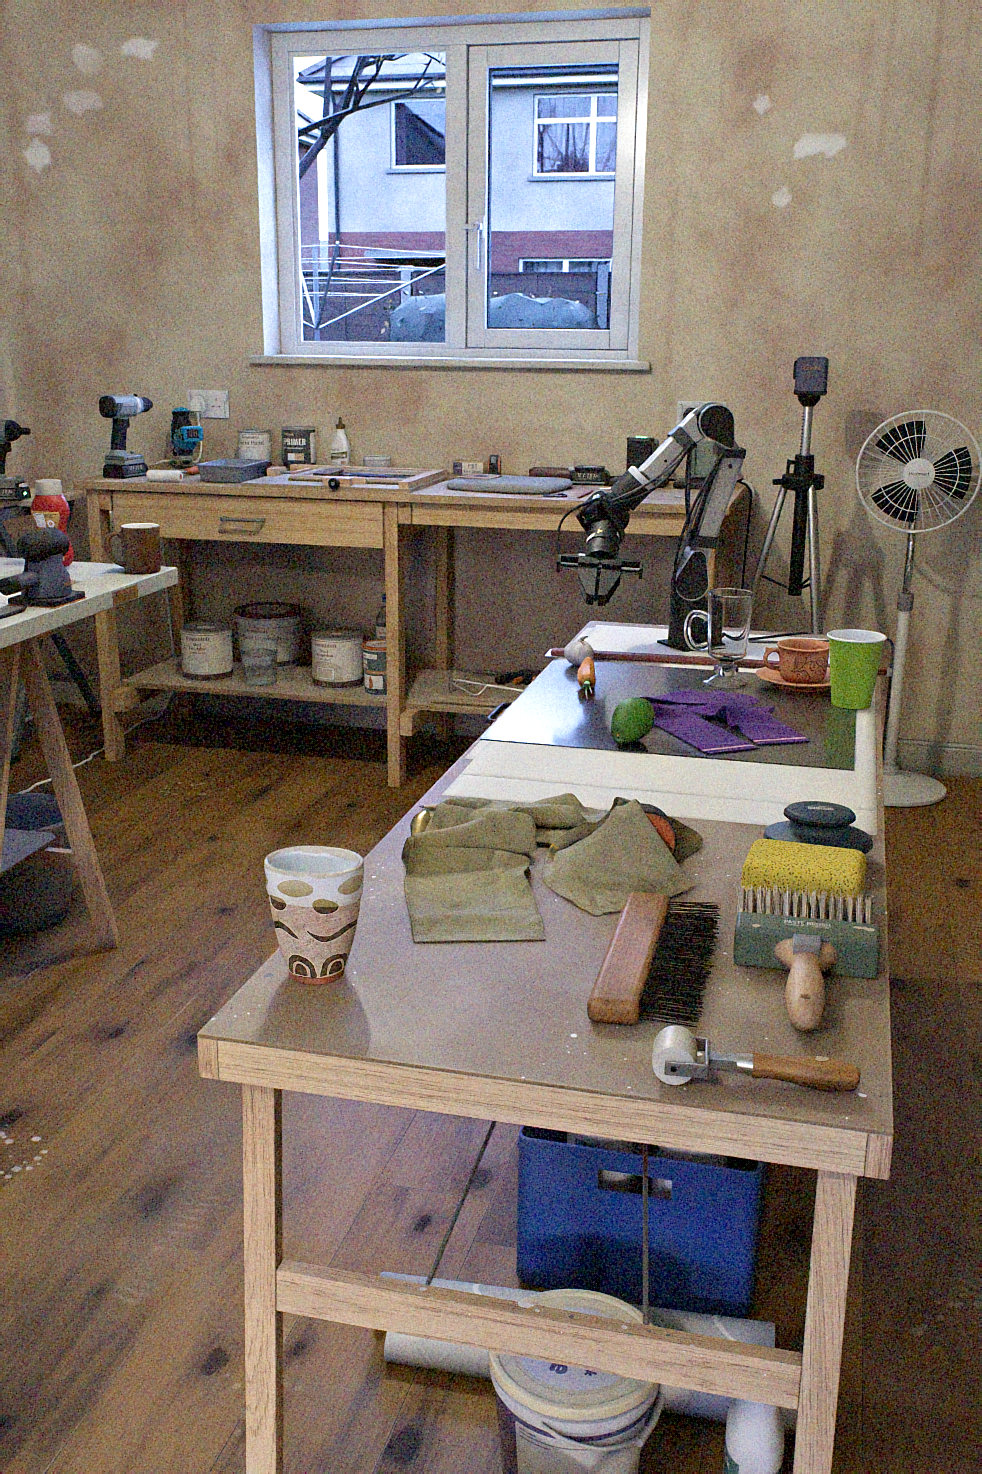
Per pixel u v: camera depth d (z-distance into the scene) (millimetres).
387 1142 2351
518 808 1632
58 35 4400
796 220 4008
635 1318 1685
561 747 1977
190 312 4535
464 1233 2118
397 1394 1800
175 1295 1979
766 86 3935
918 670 4262
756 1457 1490
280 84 4406
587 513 2532
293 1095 2491
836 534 4215
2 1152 2314
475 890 1470
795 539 3940
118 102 4409
